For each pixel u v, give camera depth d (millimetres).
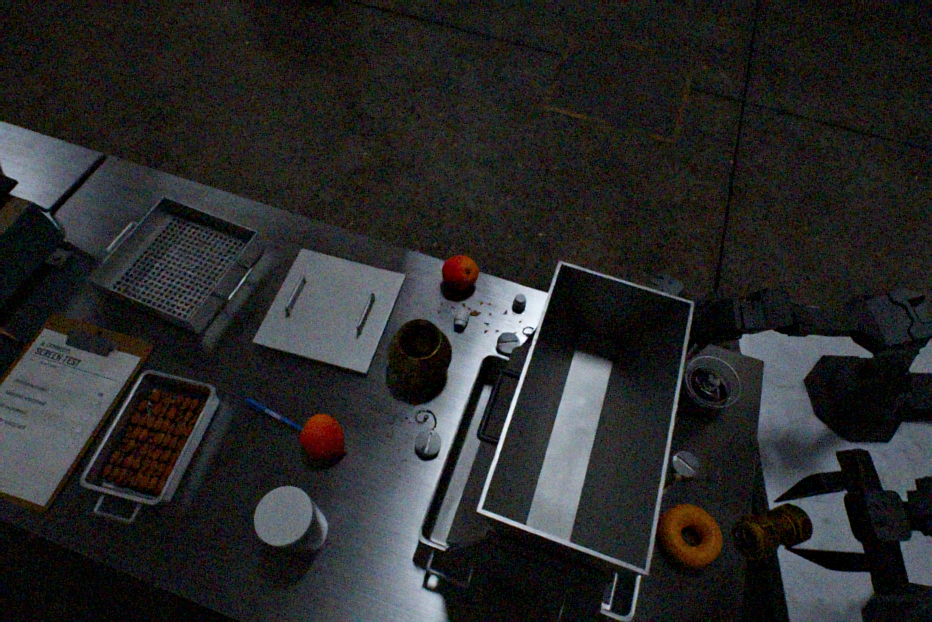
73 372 1059
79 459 980
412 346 1100
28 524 928
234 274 1151
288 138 2448
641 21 2993
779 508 704
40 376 1052
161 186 1299
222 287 1128
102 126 2435
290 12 2898
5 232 1070
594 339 837
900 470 1200
